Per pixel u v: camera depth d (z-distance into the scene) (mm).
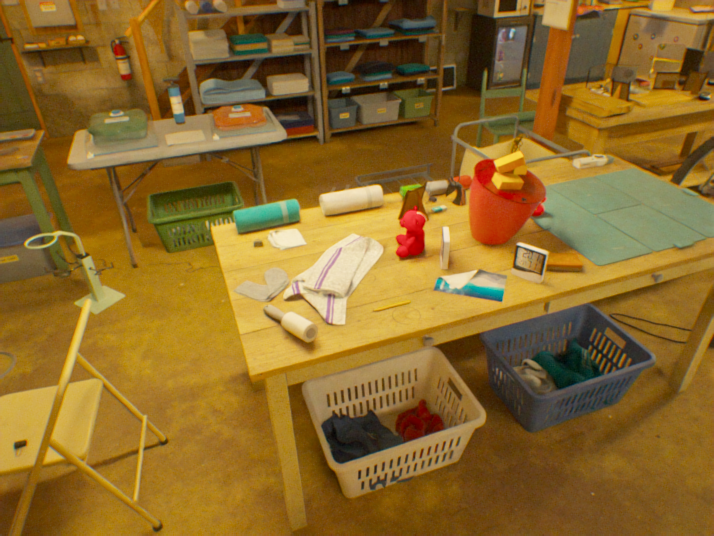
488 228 1732
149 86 4603
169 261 3301
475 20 6105
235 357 2545
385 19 5009
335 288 1550
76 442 1620
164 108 5495
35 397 1782
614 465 1991
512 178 1661
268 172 4466
